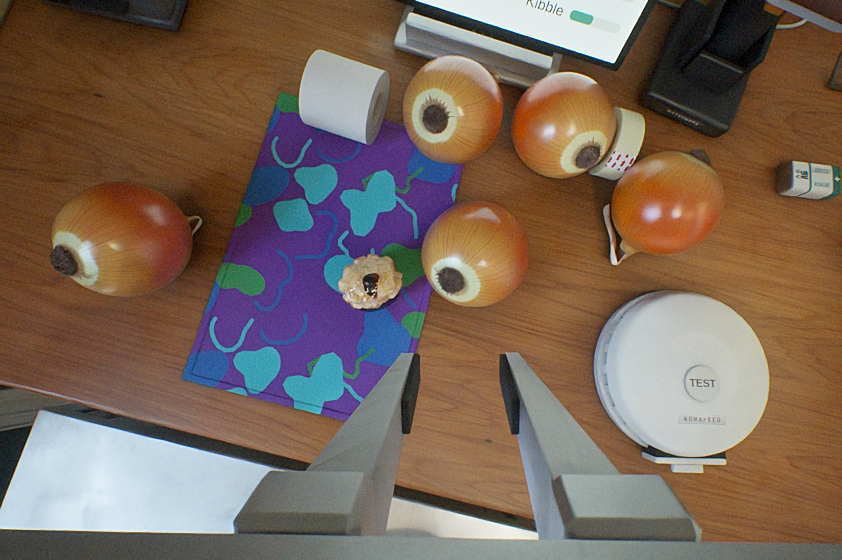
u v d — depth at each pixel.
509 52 0.374
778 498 0.355
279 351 0.350
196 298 0.355
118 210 0.280
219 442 0.378
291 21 0.400
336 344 0.354
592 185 0.391
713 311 0.340
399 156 0.383
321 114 0.340
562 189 0.388
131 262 0.284
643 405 0.325
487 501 0.342
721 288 0.382
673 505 0.059
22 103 0.373
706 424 0.323
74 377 0.340
